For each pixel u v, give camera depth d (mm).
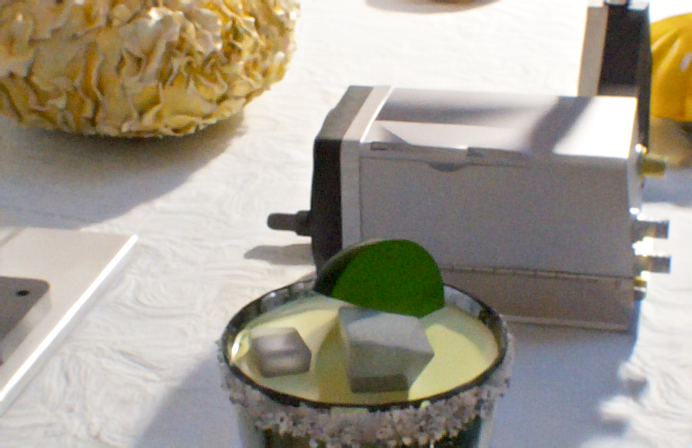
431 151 670
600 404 630
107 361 672
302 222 771
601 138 675
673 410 624
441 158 670
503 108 713
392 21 1125
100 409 636
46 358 670
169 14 845
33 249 756
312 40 1088
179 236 790
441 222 682
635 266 674
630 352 669
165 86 846
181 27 852
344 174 681
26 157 896
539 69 1019
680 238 774
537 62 1032
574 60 1034
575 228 669
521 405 631
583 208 665
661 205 812
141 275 750
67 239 766
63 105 859
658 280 732
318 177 685
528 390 642
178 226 802
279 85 1002
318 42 1084
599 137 676
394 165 676
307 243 779
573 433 610
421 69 1024
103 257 746
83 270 733
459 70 1021
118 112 858
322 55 1057
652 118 930
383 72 1021
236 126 934
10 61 857
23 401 643
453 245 685
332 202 688
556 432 611
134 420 627
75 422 627
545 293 684
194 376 659
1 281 701
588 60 778
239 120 944
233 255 768
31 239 767
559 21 1116
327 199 688
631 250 668
